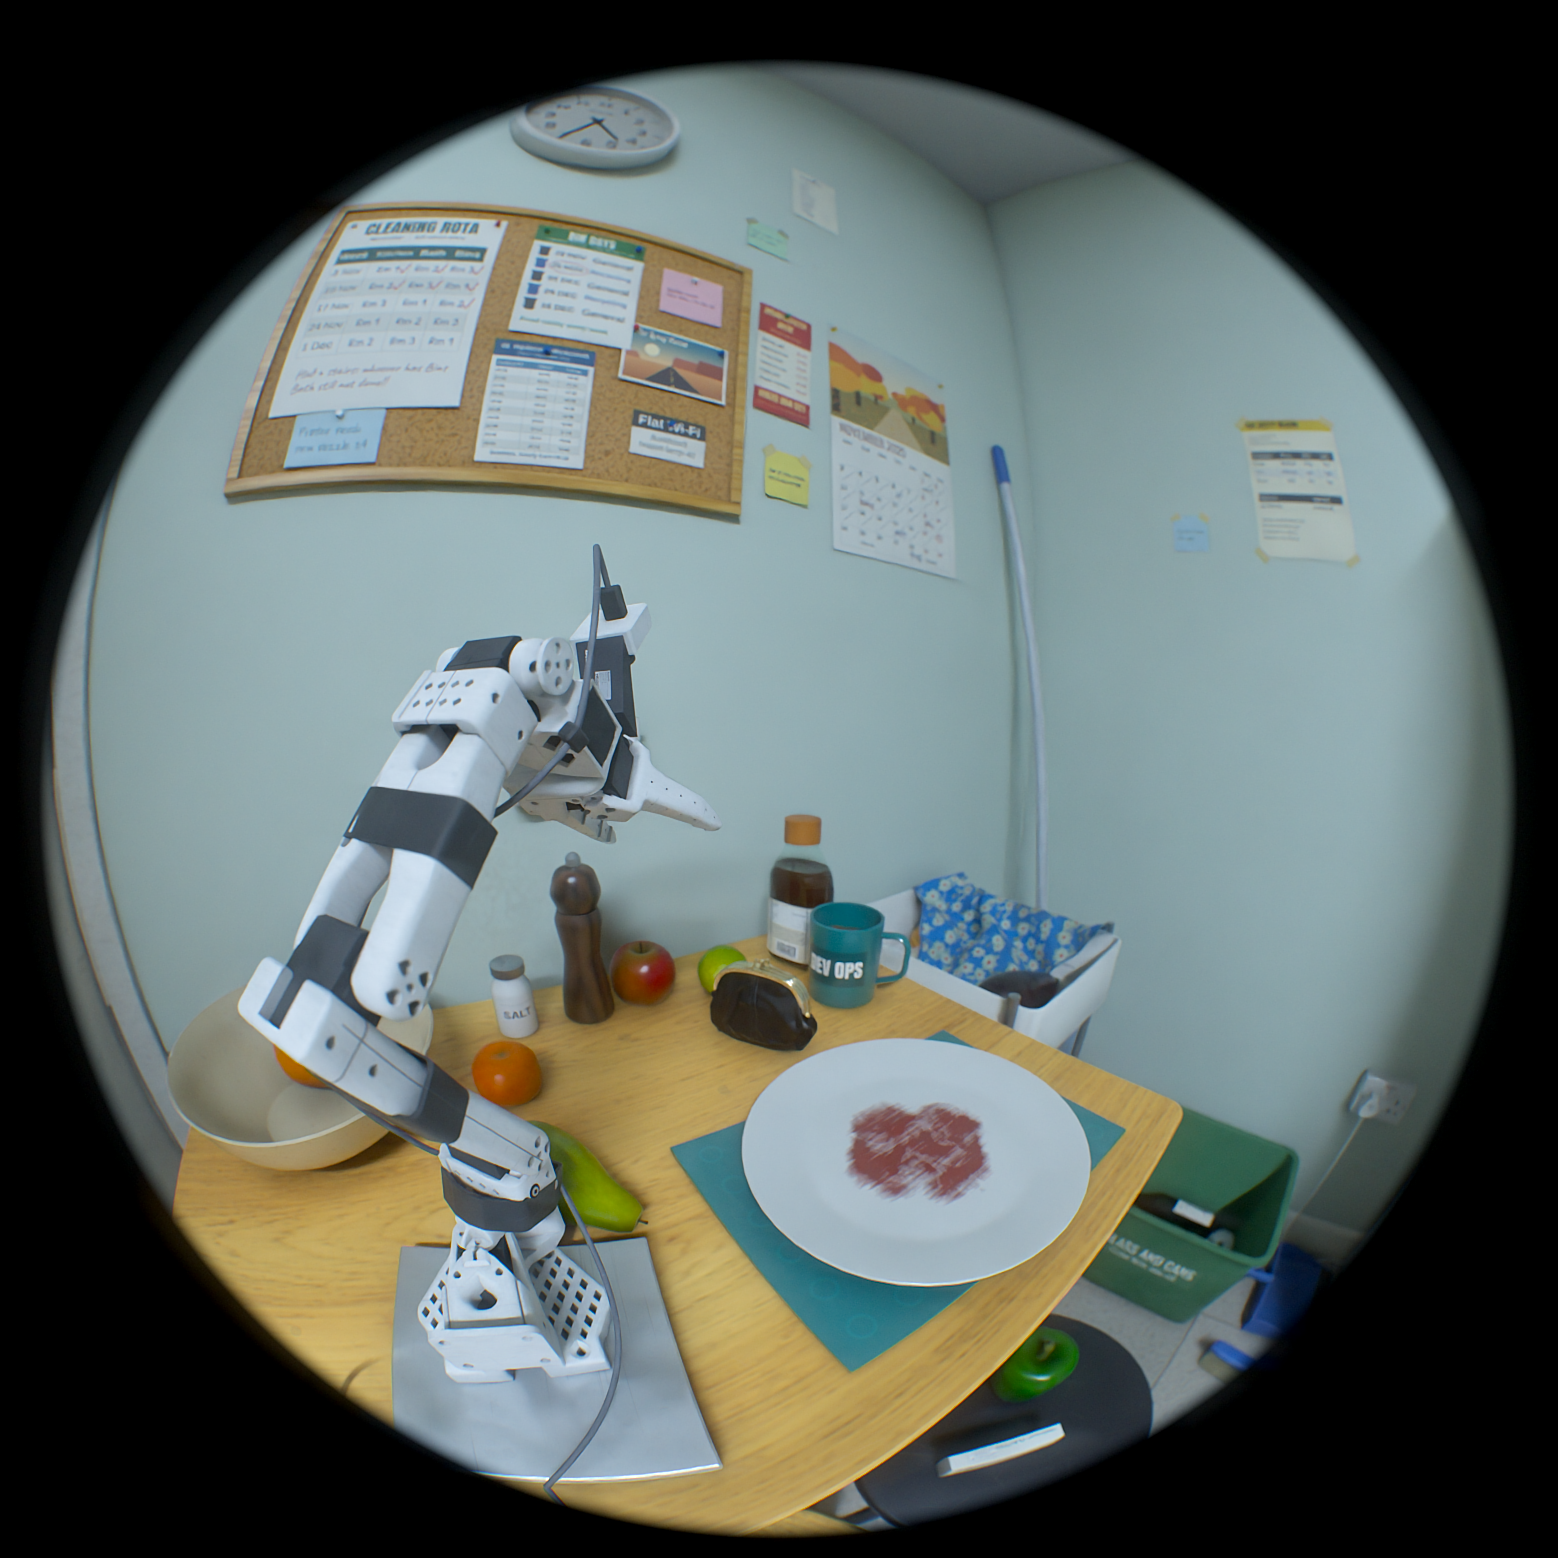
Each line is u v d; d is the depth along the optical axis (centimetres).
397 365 34.9
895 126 57.3
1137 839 96.9
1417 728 45.6
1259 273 39.4
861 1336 19.6
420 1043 35.9
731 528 64.4
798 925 64.0
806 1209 28.4
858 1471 10.8
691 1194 31.1
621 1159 33.7
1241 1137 68.8
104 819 24.3
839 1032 52.1
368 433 35.8
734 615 67.1
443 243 31.2
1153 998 93.7
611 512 55.1
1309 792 65.9
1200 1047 83.6
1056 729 110.6
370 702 43.8
